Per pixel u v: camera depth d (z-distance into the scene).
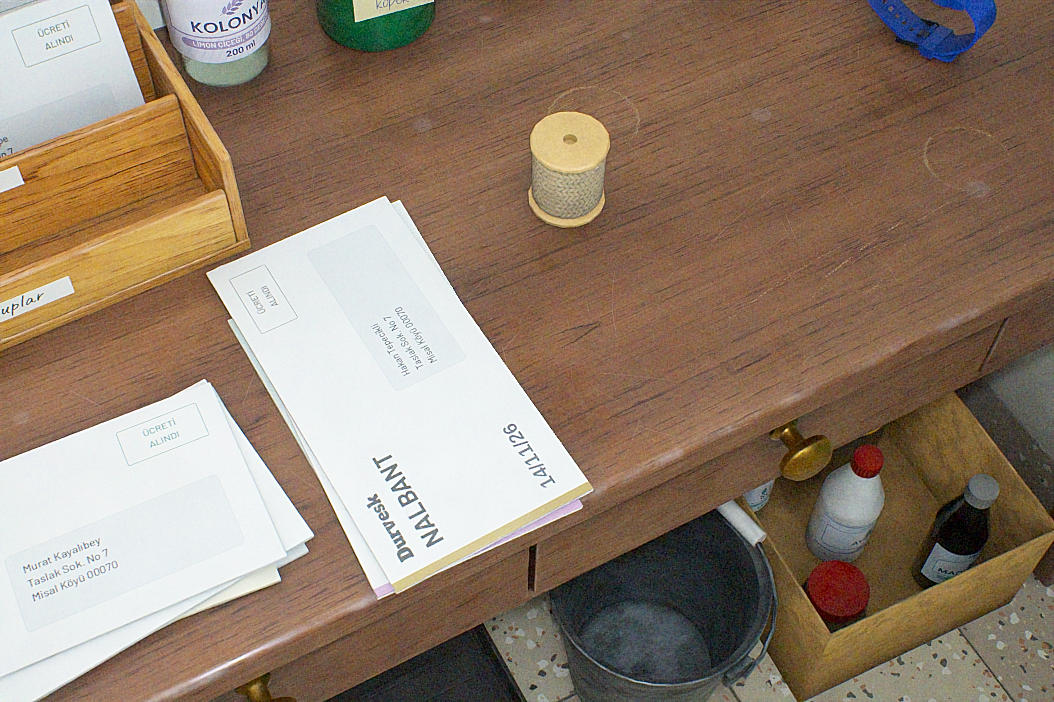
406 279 0.781
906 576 1.569
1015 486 1.460
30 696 0.644
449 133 0.852
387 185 0.828
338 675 0.802
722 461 0.843
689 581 1.490
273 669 0.684
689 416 0.742
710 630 1.500
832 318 0.779
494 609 0.842
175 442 0.717
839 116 0.865
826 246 0.808
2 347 0.756
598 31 0.904
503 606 0.845
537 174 0.791
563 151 0.778
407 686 1.487
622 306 0.781
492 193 0.826
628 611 1.539
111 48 0.778
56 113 0.780
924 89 0.879
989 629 1.539
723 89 0.877
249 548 0.684
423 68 0.883
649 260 0.800
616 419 0.740
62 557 0.680
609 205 0.822
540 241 0.806
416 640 0.819
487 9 0.914
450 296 0.775
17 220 0.771
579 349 0.765
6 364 0.754
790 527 1.601
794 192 0.830
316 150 0.843
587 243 0.806
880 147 0.851
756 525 1.358
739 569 1.396
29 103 0.771
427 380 0.743
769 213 0.821
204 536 0.688
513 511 0.701
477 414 0.732
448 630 0.831
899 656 1.520
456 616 0.822
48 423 0.733
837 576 1.457
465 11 0.912
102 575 0.675
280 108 0.862
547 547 0.812
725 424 0.740
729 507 1.367
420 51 0.891
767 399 0.749
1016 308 0.806
